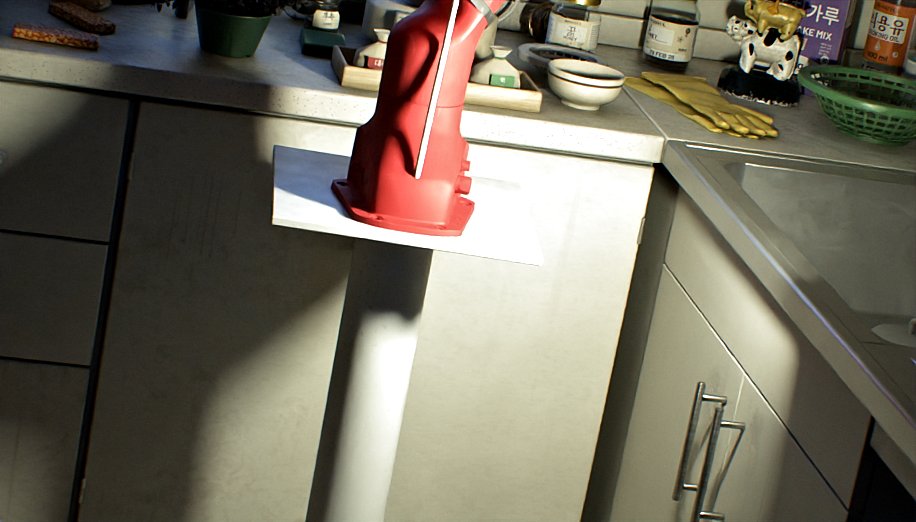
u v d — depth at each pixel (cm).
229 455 384.9
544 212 381.0
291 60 382.6
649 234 394.3
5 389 376.1
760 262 330.8
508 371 387.9
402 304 342.0
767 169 374.8
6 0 386.6
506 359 387.2
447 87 333.6
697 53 436.3
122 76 362.5
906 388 287.6
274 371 381.9
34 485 381.5
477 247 327.6
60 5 382.9
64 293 373.1
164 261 374.0
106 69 361.9
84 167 367.8
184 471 384.6
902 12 423.8
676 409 369.1
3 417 377.4
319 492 351.0
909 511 301.4
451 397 387.7
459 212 337.7
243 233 374.6
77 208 369.5
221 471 385.5
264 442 385.2
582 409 391.8
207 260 375.0
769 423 330.1
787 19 411.1
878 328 375.4
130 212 370.9
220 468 385.3
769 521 325.7
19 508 382.2
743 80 413.5
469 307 383.7
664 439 372.9
